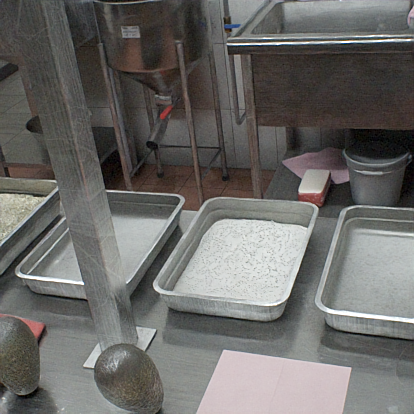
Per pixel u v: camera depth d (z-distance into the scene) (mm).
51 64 680
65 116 708
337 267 988
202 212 1121
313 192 2411
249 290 958
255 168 2355
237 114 2750
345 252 1037
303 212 1111
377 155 2462
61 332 957
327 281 930
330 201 2469
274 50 2071
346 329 876
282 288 962
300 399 794
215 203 1154
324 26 2487
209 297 914
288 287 912
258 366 850
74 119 716
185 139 3111
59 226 1137
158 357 888
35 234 1184
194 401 812
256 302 892
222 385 829
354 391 795
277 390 811
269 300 942
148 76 2485
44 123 723
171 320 951
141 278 1036
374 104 2107
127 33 2377
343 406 777
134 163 3130
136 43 2387
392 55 2008
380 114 2118
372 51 1975
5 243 1095
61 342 938
